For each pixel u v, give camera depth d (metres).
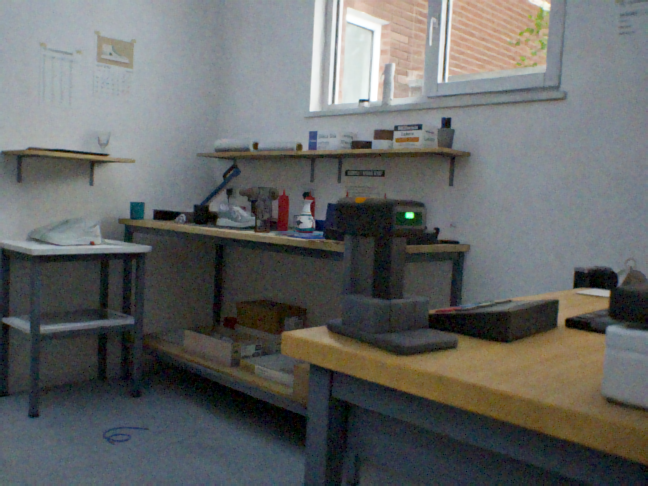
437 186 2.927
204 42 3.926
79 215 3.461
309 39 3.488
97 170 3.511
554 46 2.598
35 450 2.579
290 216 3.615
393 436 0.734
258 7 3.780
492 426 0.609
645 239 2.309
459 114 2.841
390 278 0.753
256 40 3.797
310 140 3.231
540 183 2.583
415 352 0.700
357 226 0.764
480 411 0.589
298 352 0.757
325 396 0.756
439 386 0.620
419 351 0.702
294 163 3.585
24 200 3.248
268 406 3.282
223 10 4.003
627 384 0.541
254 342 3.177
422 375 0.634
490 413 0.582
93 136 3.477
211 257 4.105
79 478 2.352
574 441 0.528
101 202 3.544
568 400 0.554
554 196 2.544
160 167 3.786
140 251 3.224
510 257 2.680
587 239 2.455
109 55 3.497
